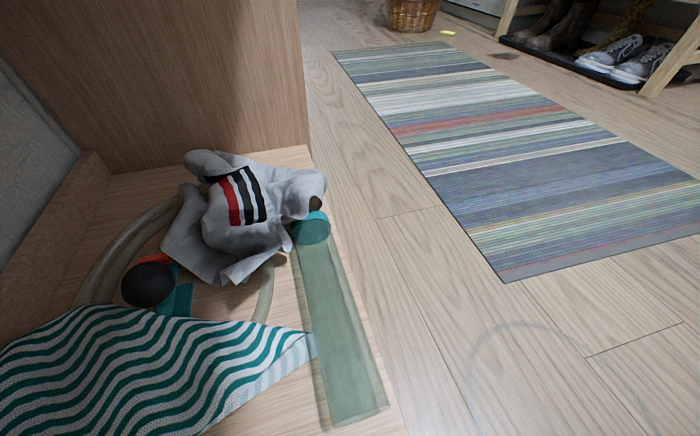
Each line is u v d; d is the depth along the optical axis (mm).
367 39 1523
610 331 410
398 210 593
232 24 372
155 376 236
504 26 1437
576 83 1052
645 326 414
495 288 461
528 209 583
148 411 221
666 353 387
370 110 924
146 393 228
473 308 438
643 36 1200
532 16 1522
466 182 648
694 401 348
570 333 409
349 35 1587
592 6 1214
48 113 392
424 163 703
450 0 1854
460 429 333
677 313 427
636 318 422
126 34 350
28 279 289
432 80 1085
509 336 407
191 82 407
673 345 395
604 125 829
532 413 342
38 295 296
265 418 233
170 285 263
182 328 251
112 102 398
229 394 235
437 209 593
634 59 1027
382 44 1452
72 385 229
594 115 873
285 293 313
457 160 709
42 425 214
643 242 517
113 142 437
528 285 464
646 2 1062
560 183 639
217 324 261
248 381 243
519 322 421
